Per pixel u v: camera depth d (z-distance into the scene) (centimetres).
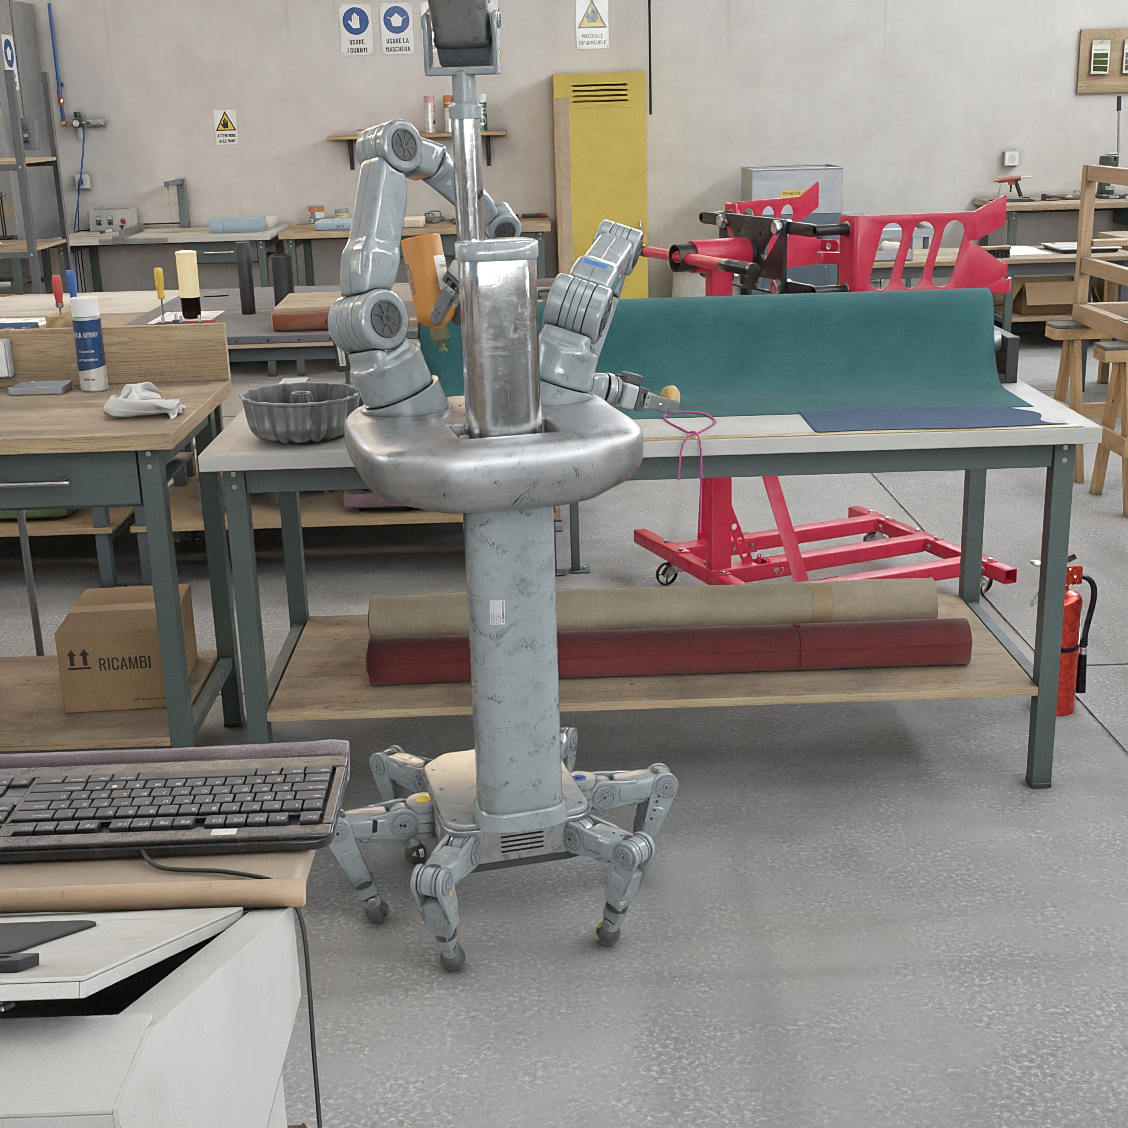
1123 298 731.7
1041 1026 257.9
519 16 925.3
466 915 298.7
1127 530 544.9
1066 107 947.6
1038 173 959.1
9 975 83.2
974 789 346.3
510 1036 259.5
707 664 348.9
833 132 949.2
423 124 942.8
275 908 125.3
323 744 151.6
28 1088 78.1
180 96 935.0
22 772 146.8
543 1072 249.6
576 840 281.3
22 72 894.2
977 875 308.2
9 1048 81.5
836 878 308.7
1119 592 478.3
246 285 530.0
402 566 527.5
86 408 342.6
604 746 375.2
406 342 270.1
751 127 947.3
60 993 81.8
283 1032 121.7
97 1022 83.6
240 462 315.4
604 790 298.3
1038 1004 264.2
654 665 348.7
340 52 929.3
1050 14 931.1
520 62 933.1
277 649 449.7
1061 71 941.2
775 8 926.9
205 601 495.9
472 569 261.2
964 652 349.2
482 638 264.0
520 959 282.8
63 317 487.2
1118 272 570.3
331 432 321.6
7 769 147.5
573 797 287.3
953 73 940.2
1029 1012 262.0
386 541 558.5
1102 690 400.9
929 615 372.2
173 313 541.4
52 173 943.5
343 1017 266.4
